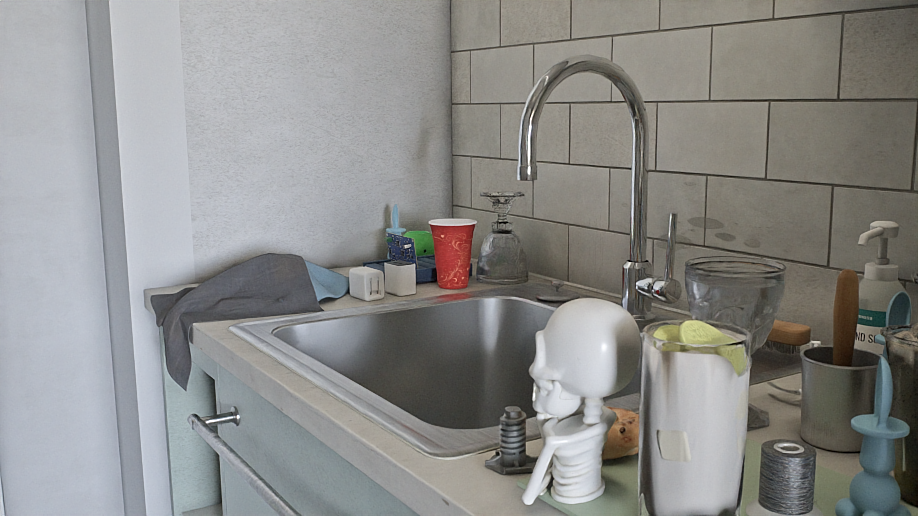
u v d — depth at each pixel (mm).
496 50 1635
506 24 1601
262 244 1617
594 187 1445
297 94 1612
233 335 1200
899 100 996
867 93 1027
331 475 944
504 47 1615
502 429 753
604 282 1447
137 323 1518
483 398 1435
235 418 1196
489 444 797
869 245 1044
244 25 1544
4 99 1540
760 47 1146
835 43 1055
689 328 591
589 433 658
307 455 997
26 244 1591
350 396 931
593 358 639
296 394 953
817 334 1116
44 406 1645
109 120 1505
